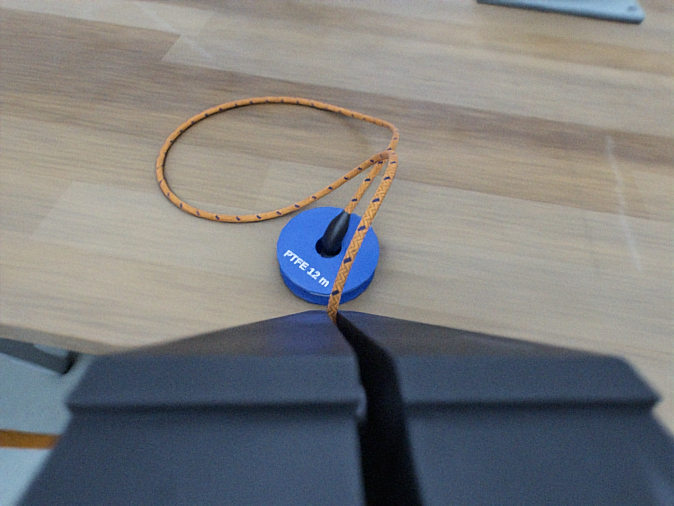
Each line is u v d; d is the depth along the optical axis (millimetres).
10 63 252
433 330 60
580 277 183
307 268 161
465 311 169
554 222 201
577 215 205
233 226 188
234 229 187
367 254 166
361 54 283
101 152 211
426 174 216
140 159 210
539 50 301
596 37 318
